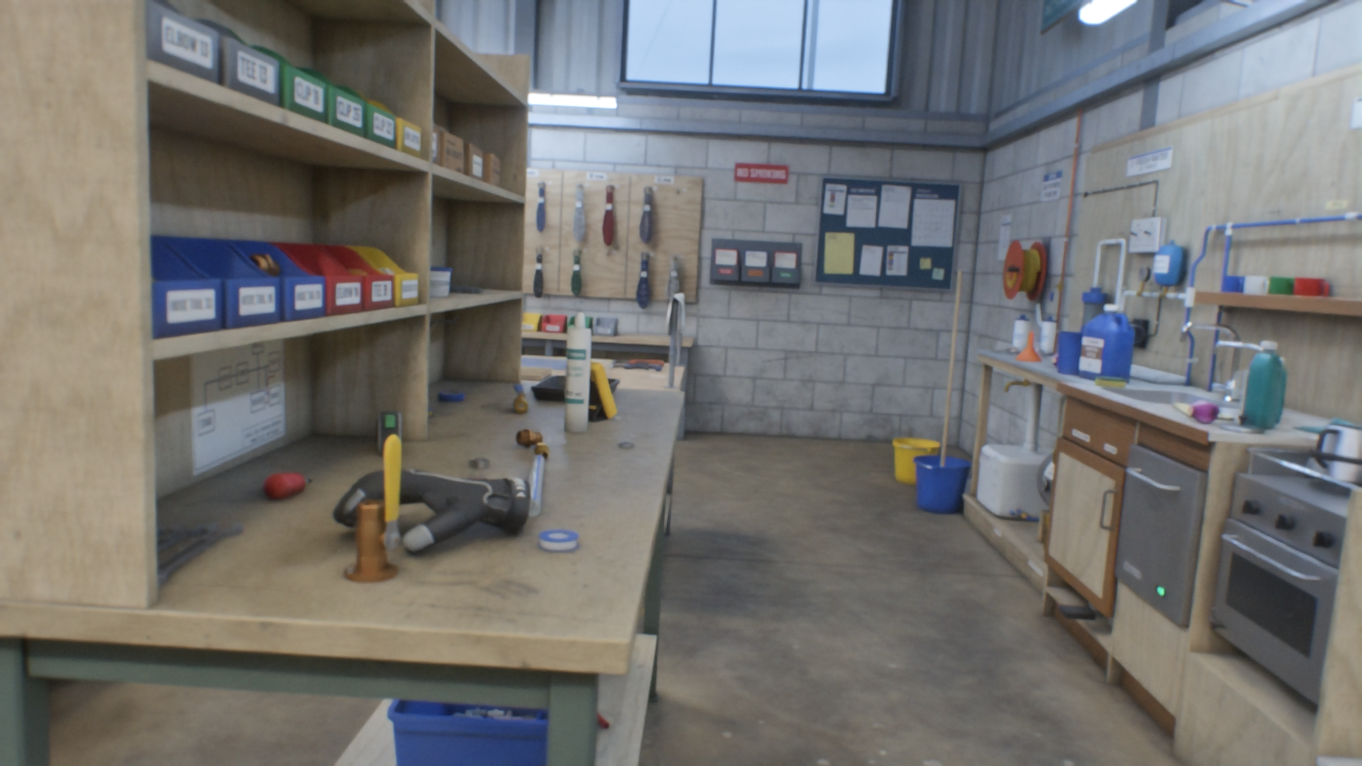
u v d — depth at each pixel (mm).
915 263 6945
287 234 1642
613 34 7001
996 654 3203
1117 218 4383
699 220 6934
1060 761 2508
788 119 6845
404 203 1734
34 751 982
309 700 2617
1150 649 2742
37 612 911
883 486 5653
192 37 941
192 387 1365
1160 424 2690
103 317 876
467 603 974
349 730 2467
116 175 858
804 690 2848
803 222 6939
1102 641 3065
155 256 1023
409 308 1656
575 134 6898
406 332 1765
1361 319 2705
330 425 1792
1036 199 5701
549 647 903
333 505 1313
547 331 6699
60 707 2504
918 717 2714
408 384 1778
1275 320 3115
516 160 2590
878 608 3583
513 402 2191
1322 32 3061
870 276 6966
